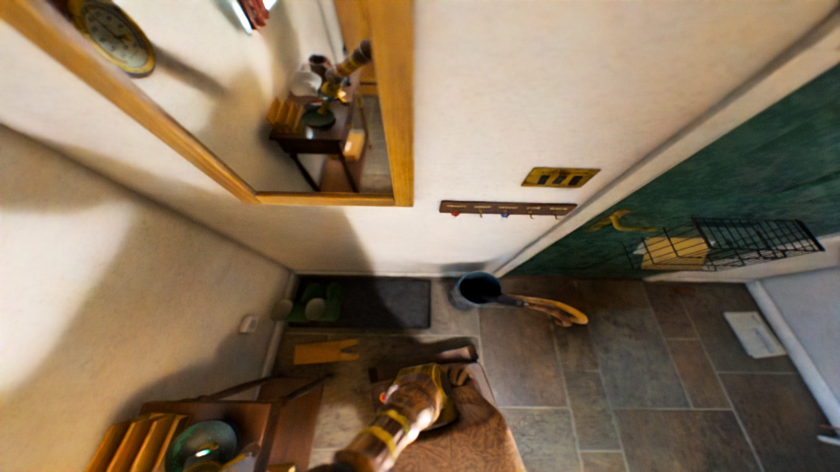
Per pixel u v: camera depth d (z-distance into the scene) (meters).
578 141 0.524
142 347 0.776
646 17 0.318
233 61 0.363
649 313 1.678
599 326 1.629
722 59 0.365
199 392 0.991
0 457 0.515
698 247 1.047
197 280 0.962
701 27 0.327
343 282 1.720
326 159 0.569
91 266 0.647
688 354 1.562
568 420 1.382
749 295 1.758
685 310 1.698
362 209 0.832
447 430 0.526
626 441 1.344
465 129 0.498
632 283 1.778
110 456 0.631
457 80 0.401
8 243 0.514
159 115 0.447
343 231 1.019
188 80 0.392
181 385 0.913
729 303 1.726
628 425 1.378
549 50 0.357
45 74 0.401
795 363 1.546
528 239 1.077
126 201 0.719
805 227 0.833
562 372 1.496
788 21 0.320
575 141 0.525
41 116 0.481
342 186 0.674
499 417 0.537
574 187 0.678
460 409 0.636
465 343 1.558
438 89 0.416
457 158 0.581
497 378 1.471
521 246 1.165
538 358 1.528
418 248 1.214
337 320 1.574
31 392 0.553
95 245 0.653
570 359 1.529
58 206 0.583
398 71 0.361
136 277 0.752
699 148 0.518
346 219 0.908
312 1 0.296
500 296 1.176
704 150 0.547
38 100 0.447
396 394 0.524
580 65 0.376
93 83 0.385
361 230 1.006
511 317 1.642
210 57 0.358
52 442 0.589
